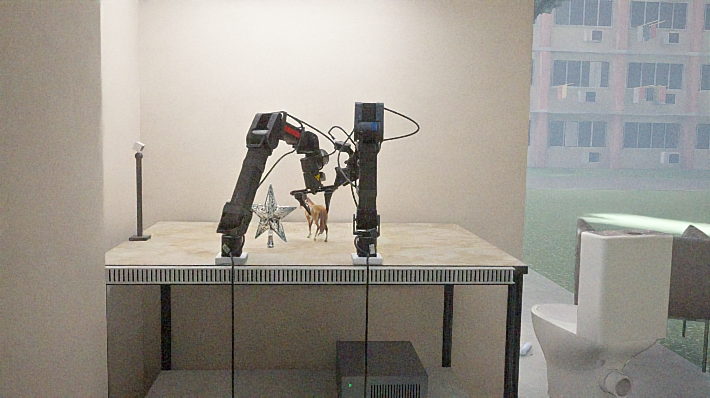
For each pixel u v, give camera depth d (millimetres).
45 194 1239
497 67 2739
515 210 2807
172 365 2749
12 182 1098
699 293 3332
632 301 2596
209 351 2757
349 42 2677
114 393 2317
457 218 2789
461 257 1954
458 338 2843
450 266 1828
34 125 1185
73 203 1390
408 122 2730
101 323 1593
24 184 1145
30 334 1177
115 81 2289
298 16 2649
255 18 2636
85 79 1458
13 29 1095
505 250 2821
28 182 1161
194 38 2624
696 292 3336
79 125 1422
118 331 2360
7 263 1082
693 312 3352
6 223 1077
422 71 2714
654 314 2639
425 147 2747
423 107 2729
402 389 2227
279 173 2707
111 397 2281
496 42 2728
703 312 3337
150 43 2611
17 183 1117
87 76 1471
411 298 2808
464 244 2198
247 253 1862
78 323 1429
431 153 2752
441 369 2725
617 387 2762
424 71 2715
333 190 2170
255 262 1818
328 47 2672
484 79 2739
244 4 2627
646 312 2624
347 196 2740
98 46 1548
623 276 2569
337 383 2451
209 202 2694
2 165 1060
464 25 2710
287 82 2672
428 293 2812
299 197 2172
